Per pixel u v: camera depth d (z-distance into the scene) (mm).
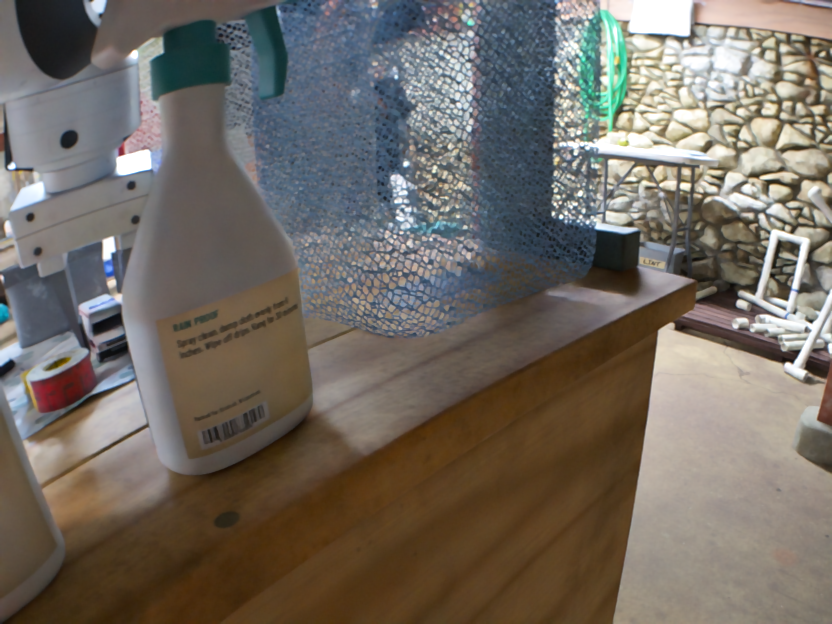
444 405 284
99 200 267
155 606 181
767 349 2601
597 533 601
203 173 177
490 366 322
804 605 1352
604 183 3180
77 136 218
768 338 2616
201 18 141
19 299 392
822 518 1633
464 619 437
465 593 423
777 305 3105
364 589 327
